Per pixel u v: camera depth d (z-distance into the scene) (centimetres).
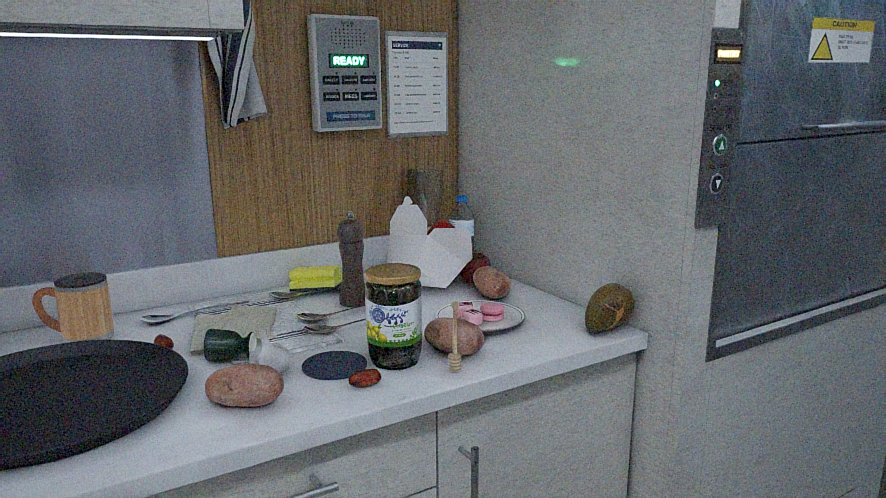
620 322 115.9
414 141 154.6
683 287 110.0
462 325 105.9
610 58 116.6
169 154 127.9
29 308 120.3
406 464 98.1
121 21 90.8
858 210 136.0
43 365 104.4
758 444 130.2
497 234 152.6
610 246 122.8
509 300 134.7
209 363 105.8
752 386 124.7
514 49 138.5
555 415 112.3
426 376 100.7
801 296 131.6
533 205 140.2
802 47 114.9
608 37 116.4
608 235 122.9
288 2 133.3
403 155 153.9
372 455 94.6
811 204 126.6
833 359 138.5
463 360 106.3
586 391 115.1
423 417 97.9
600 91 119.7
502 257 152.2
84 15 88.5
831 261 134.7
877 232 141.9
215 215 134.6
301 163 141.7
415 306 101.4
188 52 125.9
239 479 84.7
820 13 115.5
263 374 89.6
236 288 139.3
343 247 128.4
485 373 101.6
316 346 111.5
